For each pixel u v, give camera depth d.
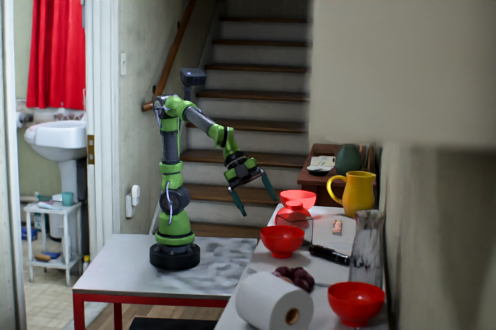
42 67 4.171
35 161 4.490
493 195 0.486
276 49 5.046
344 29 0.419
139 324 2.349
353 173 2.144
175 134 2.045
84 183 3.778
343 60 0.423
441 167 0.795
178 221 2.082
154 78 3.783
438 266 0.763
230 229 3.980
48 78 4.241
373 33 0.416
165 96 2.020
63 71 4.231
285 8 5.464
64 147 3.287
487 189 0.509
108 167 3.193
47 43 4.206
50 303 3.251
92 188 3.229
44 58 4.182
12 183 2.220
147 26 3.597
